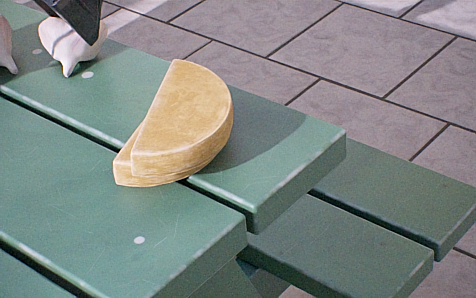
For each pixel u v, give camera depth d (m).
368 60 2.296
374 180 1.224
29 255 0.732
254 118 0.854
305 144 0.814
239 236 0.747
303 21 2.485
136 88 0.914
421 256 1.100
